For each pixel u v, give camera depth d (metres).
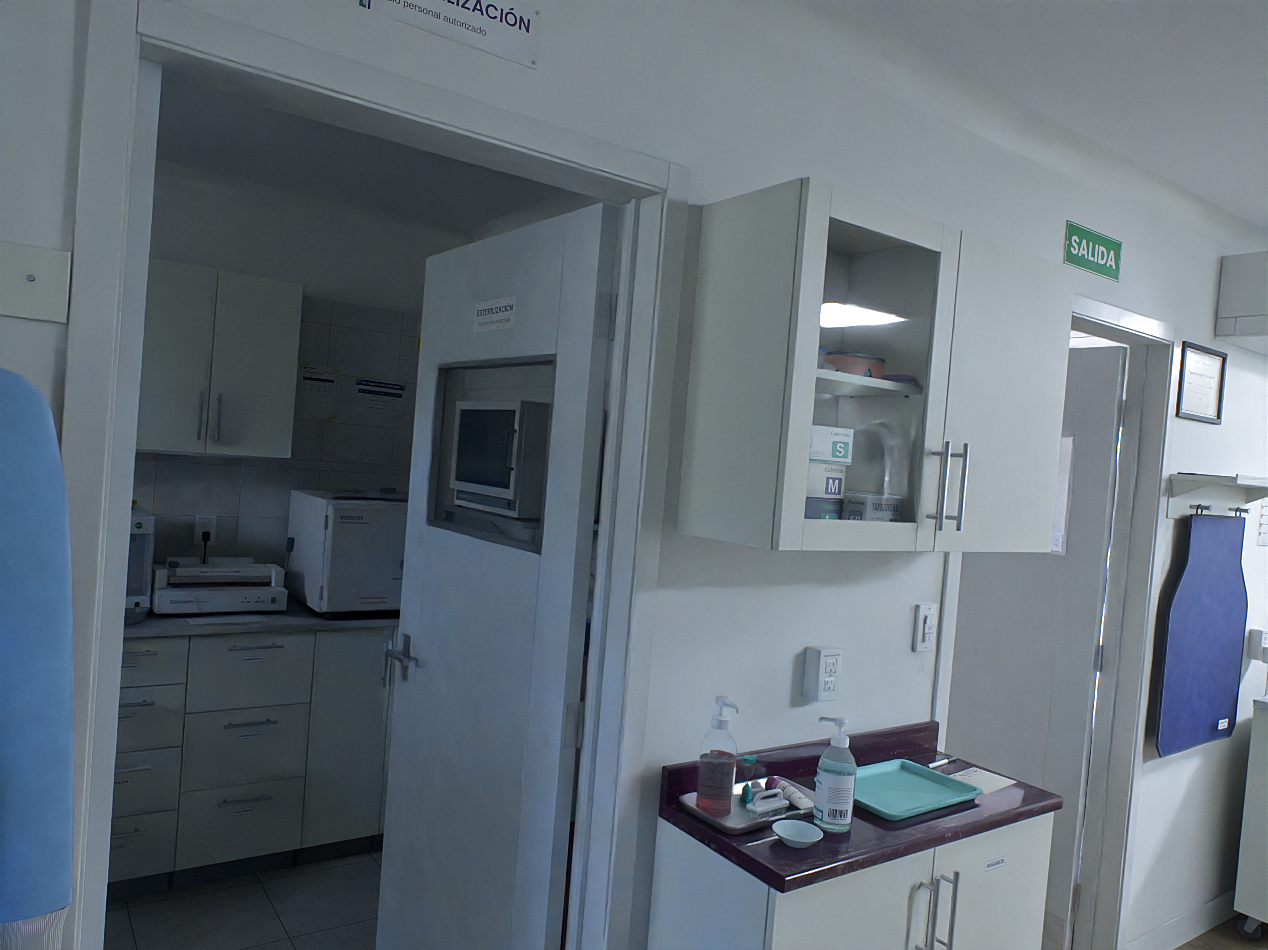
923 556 2.170
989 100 2.141
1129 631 2.871
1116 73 1.968
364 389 3.762
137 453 3.293
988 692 3.215
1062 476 6.205
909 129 2.041
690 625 1.762
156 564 3.119
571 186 1.656
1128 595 2.880
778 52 1.798
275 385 3.273
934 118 2.089
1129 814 2.847
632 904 1.723
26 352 1.114
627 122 1.602
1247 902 3.181
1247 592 3.285
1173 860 3.075
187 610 3.015
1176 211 2.766
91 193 1.133
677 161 1.671
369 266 3.741
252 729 3.019
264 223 3.494
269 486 3.568
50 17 1.105
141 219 1.232
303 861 3.209
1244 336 2.922
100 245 1.142
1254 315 2.903
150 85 1.228
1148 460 2.852
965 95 2.106
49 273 1.109
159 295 3.038
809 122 1.860
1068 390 3.031
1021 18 1.770
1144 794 2.918
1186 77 1.959
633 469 1.680
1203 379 2.956
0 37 1.078
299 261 3.579
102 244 1.143
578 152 1.535
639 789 1.700
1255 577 3.318
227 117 2.712
